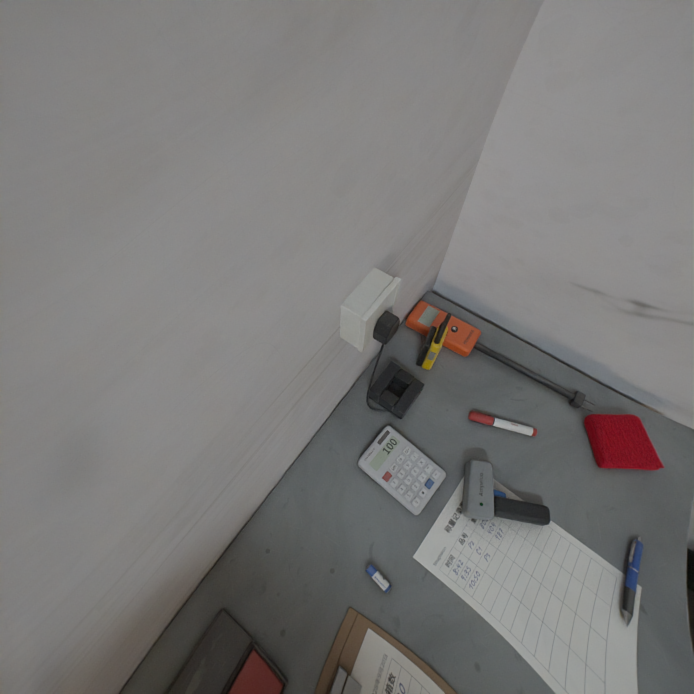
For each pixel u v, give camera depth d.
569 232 0.695
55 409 0.208
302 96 0.237
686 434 0.784
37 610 0.309
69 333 0.190
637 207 0.611
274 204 0.272
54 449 0.223
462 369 0.845
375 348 0.821
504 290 0.887
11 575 0.263
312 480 0.723
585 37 0.532
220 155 0.209
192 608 0.620
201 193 0.213
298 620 0.614
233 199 0.236
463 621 0.619
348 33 0.244
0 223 0.149
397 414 0.769
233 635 0.602
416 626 0.614
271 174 0.253
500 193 0.721
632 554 0.668
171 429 0.316
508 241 0.786
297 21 0.209
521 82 0.582
